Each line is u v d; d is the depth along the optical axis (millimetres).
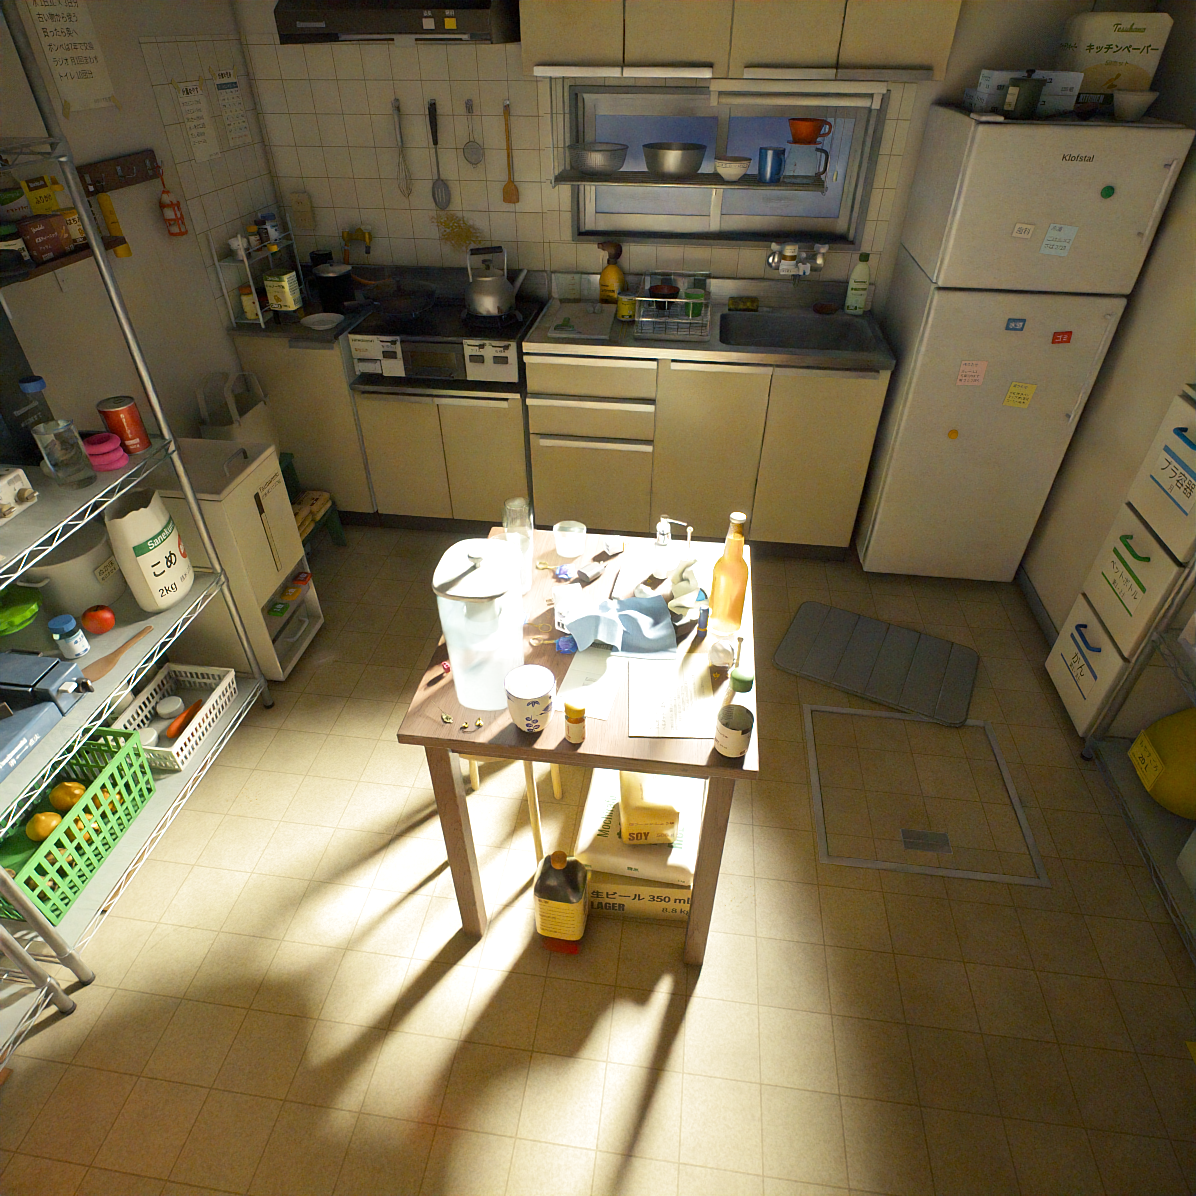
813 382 2452
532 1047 1515
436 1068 1484
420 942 1689
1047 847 1885
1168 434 1848
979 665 2421
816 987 1611
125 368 2144
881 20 2009
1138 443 2098
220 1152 1369
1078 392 2271
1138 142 1878
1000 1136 1391
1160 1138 1386
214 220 2473
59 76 1837
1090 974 1631
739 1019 1559
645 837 1627
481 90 2524
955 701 2268
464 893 1588
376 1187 1329
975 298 2150
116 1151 1368
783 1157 1367
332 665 2416
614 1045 1519
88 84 1926
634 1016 1564
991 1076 1472
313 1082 1463
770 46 2075
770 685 2347
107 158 2011
